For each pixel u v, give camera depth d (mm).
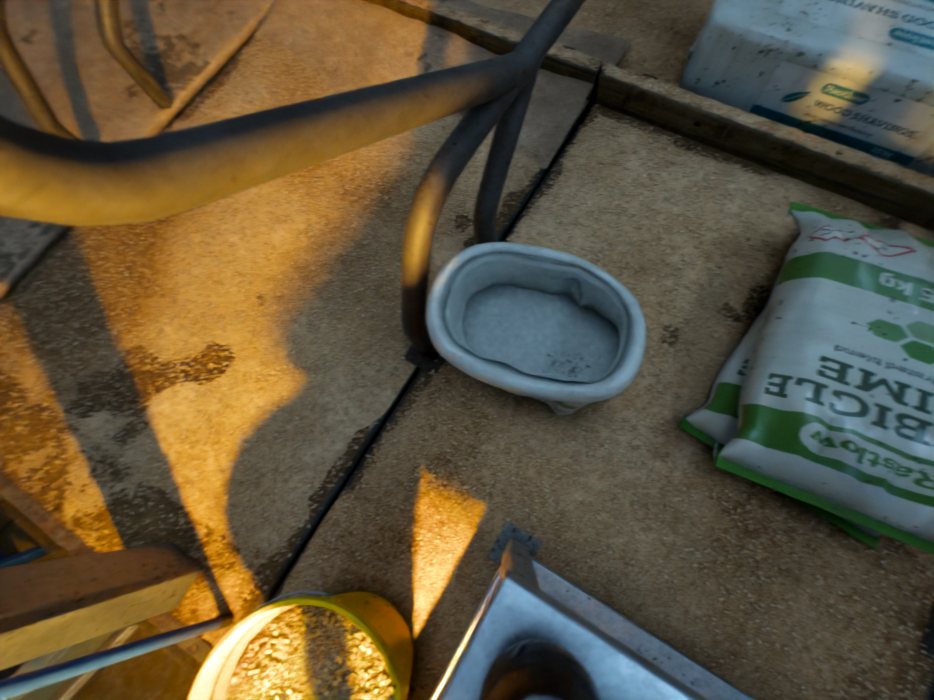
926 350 768
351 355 1112
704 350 1053
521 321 930
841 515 788
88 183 292
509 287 939
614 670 371
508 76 727
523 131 1279
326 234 1225
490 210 948
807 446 755
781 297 861
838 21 1007
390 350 1109
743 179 1188
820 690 837
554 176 1236
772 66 1065
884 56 969
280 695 706
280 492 1021
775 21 1019
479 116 741
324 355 1116
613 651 376
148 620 987
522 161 1256
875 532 878
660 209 1178
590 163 1237
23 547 1237
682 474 970
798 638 864
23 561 1160
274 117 412
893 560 894
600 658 375
